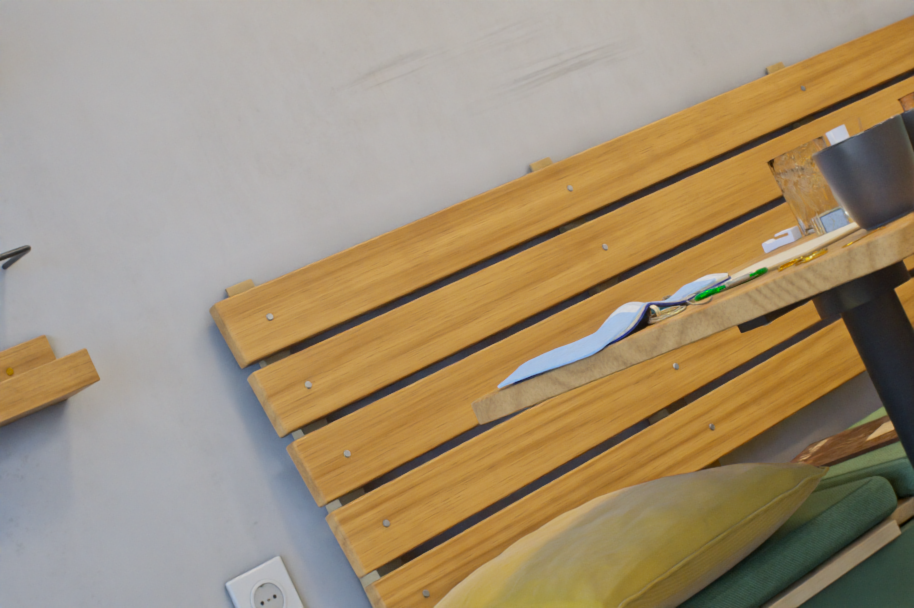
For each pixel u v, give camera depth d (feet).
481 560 7.738
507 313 8.332
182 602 7.283
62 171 7.513
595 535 6.699
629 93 9.392
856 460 7.996
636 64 9.476
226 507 7.503
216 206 7.867
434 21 8.814
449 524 7.733
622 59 9.431
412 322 8.055
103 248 7.519
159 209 7.711
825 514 7.205
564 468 8.506
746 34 9.997
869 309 6.360
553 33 9.217
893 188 5.485
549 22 9.223
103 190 7.592
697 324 5.685
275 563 7.521
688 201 9.171
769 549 6.998
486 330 8.235
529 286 8.457
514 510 7.921
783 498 6.908
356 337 7.880
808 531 7.110
